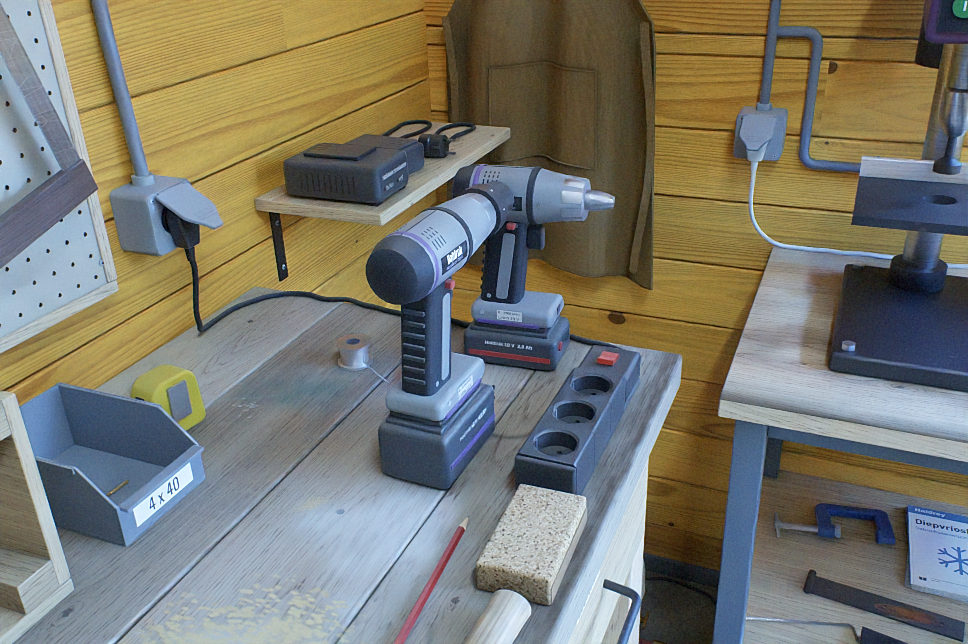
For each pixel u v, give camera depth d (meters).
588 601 0.823
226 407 0.984
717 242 1.616
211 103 1.151
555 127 1.592
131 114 1.001
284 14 1.265
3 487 0.691
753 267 1.610
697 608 1.885
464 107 1.674
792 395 1.122
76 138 0.931
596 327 1.788
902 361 1.134
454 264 0.782
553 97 1.580
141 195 1.002
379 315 1.181
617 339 1.781
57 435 0.899
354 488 0.846
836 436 1.085
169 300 1.133
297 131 1.333
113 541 0.785
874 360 1.143
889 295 1.308
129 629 0.700
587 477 0.835
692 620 1.856
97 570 0.756
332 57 1.390
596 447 0.851
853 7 1.377
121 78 0.984
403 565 0.749
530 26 1.545
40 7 0.872
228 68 1.188
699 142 1.553
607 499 0.819
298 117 1.330
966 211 1.121
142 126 1.049
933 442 1.042
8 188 0.871
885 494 1.649
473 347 1.047
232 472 0.875
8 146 0.864
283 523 0.803
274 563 0.757
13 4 0.848
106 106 1.001
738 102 1.500
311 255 1.415
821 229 1.535
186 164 1.125
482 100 1.610
